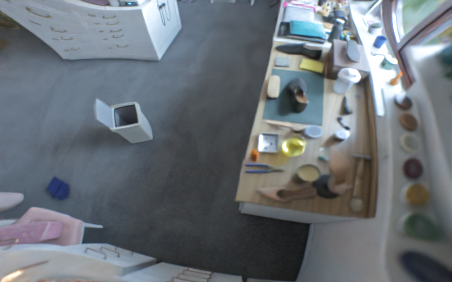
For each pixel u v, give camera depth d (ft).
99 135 7.170
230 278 4.523
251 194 3.369
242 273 5.267
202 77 8.311
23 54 9.364
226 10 10.566
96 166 6.660
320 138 3.814
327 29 5.310
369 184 3.423
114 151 6.897
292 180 3.469
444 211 1.856
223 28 9.729
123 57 8.786
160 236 5.727
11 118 7.590
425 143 2.291
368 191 3.369
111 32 7.119
